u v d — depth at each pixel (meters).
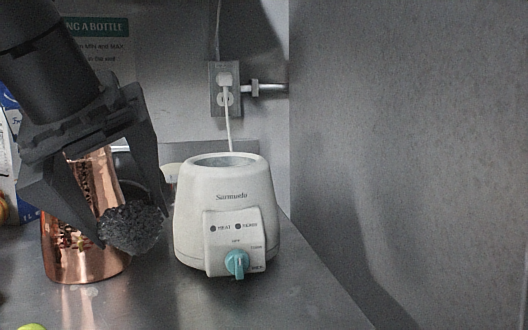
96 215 0.516
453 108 0.393
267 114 0.976
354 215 0.625
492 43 0.341
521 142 0.319
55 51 0.306
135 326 0.439
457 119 0.388
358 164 0.602
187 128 0.945
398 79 0.484
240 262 0.485
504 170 0.337
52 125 0.320
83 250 0.512
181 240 0.543
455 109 0.390
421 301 0.464
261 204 0.538
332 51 0.672
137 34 0.889
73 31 0.863
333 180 0.700
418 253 0.464
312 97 0.778
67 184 0.351
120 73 0.895
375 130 0.546
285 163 1.006
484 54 0.351
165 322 0.445
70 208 0.333
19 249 0.628
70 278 0.516
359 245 0.614
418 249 0.464
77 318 0.454
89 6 0.862
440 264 0.427
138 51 0.896
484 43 0.350
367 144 0.570
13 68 0.299
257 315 0.455
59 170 0.350
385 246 0.537
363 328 0.430
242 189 0.523
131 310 0.468
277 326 0.435
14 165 0.703
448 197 0.408
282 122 0.987
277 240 0.569
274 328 0.432
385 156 0.524
